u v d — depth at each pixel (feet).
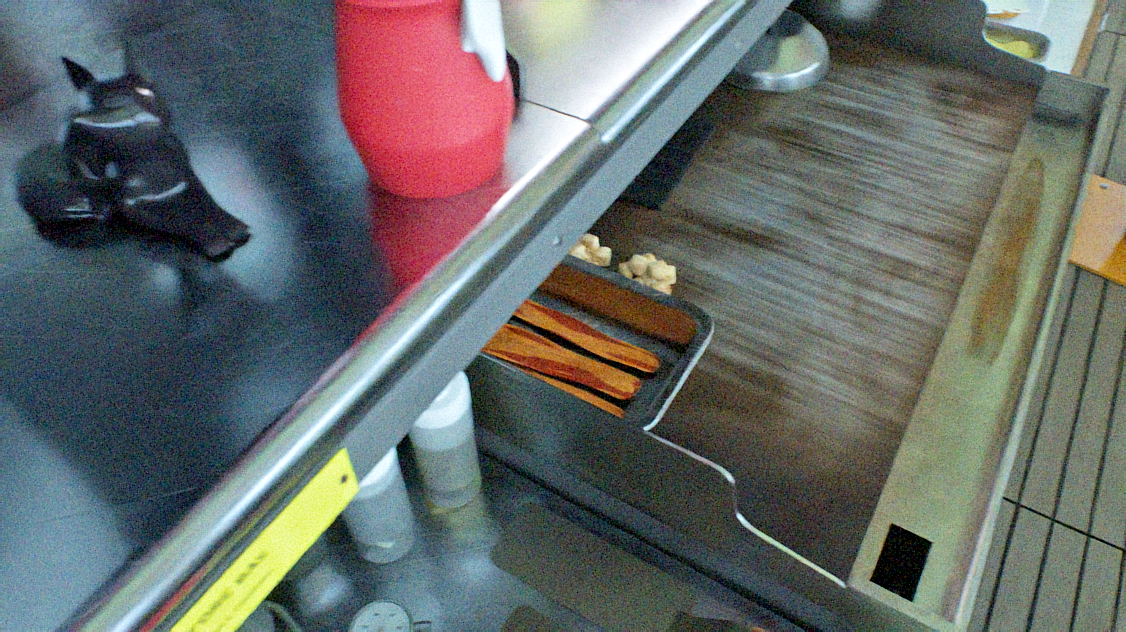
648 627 2.349
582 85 1.414
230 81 1.440
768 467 2.489
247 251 1.131
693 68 1.703
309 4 1.527
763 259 3.126
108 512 0.854
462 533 2.566
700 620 2.329
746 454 2.522
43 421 0.936
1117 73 9.859
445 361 1.238
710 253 3.153
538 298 2.982
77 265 1.116
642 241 3.207
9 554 0.823
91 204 1.150
